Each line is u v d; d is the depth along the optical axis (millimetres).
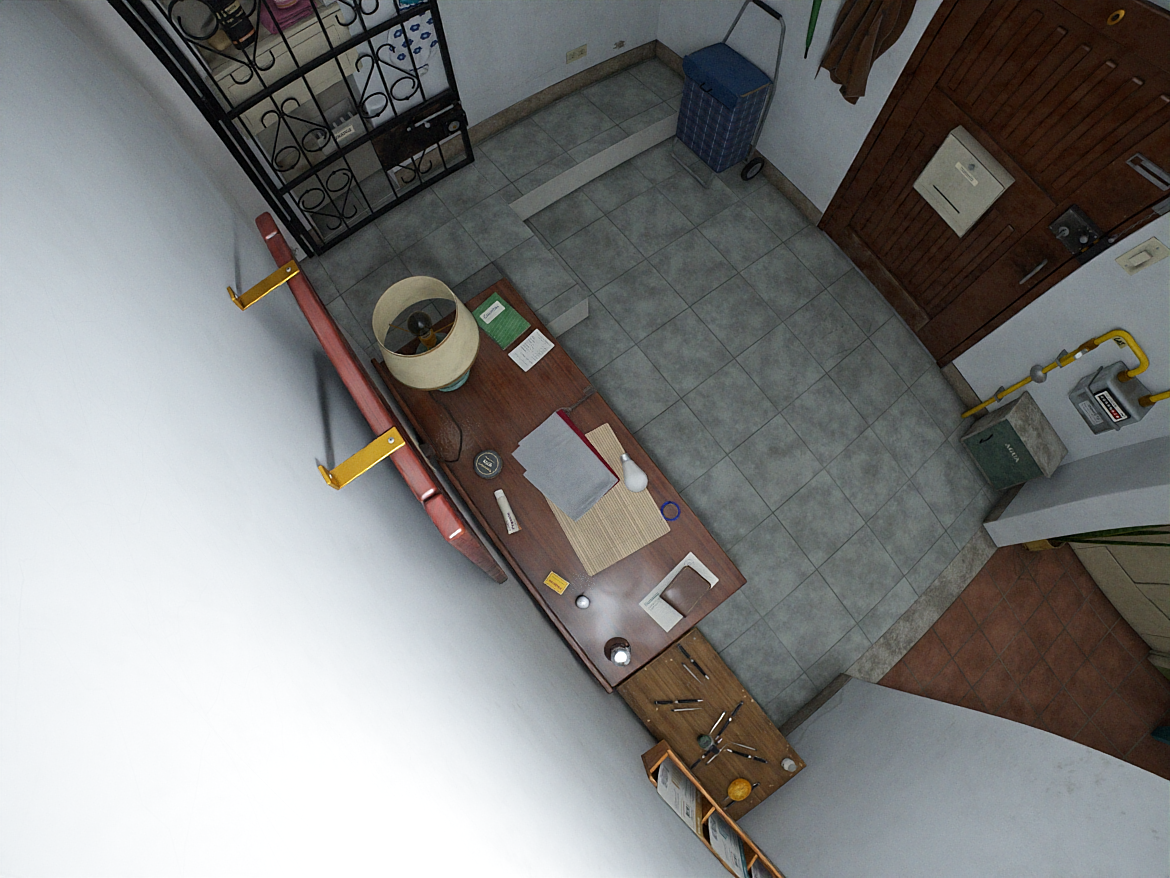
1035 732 1017
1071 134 1329
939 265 2157
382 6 1645
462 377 1584
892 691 1730
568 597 1513
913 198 2060
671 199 2734
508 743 459
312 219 2516
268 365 558
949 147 1647
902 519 2353
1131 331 1486
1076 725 2088
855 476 2401
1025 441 2005
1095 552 2158
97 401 207
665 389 2494
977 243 1900
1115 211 1344
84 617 136
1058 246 1559
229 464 322
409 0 1655
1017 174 1541
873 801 1243
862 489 2387
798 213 2726
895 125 1869
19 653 114
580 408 1638
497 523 1560
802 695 2176
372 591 431
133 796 116
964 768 1091
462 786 312
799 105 2231
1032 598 2245
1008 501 2262
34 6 485
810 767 1669
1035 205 1550
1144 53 1143
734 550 2328
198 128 1547
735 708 1711
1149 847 739
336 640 309
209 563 230
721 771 1658
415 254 2455
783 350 2541
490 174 2561
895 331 2571
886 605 2262
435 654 465
